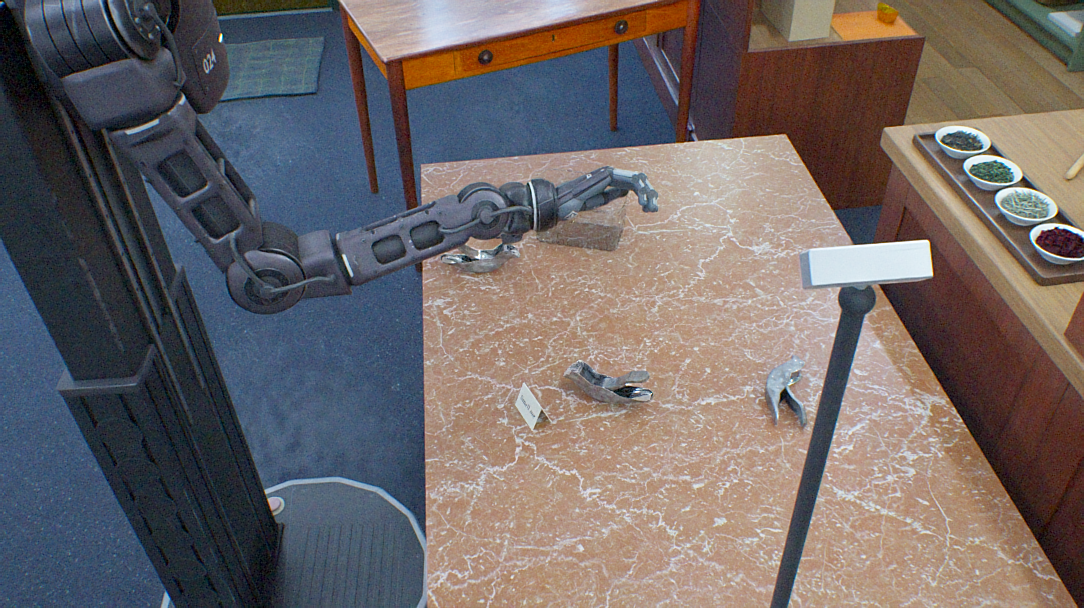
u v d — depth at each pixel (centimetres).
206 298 282.0
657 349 153.5
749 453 135.8
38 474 230.6
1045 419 133.8
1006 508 127.0
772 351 152.3
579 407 143.9
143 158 91.9
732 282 166.3
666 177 193.5
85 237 111.1
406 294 280.7
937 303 162.4
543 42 258.6
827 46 268.2
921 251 66.7
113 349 119.5
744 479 132.2
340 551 181.5
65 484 227.9
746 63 268.4
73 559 211.1
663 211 184.0
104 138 116.3
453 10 261.1
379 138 353.2
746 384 146.7
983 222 144.9
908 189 167.4
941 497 128.8
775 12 281.7
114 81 86.2
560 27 258.0
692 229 179.1
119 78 86.0
